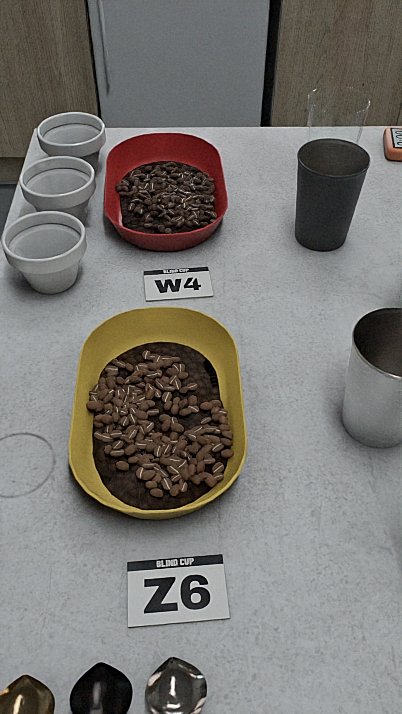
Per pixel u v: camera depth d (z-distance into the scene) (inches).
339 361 25.30
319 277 28.69
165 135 34.46
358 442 22.71
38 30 78.90
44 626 18.34
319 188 27.18
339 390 24.30
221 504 21.01
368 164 27.38
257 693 17.20
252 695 17.17
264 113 96.50
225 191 30.72
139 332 25.62
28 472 21.77
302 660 17.78
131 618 18.42
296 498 21.18
